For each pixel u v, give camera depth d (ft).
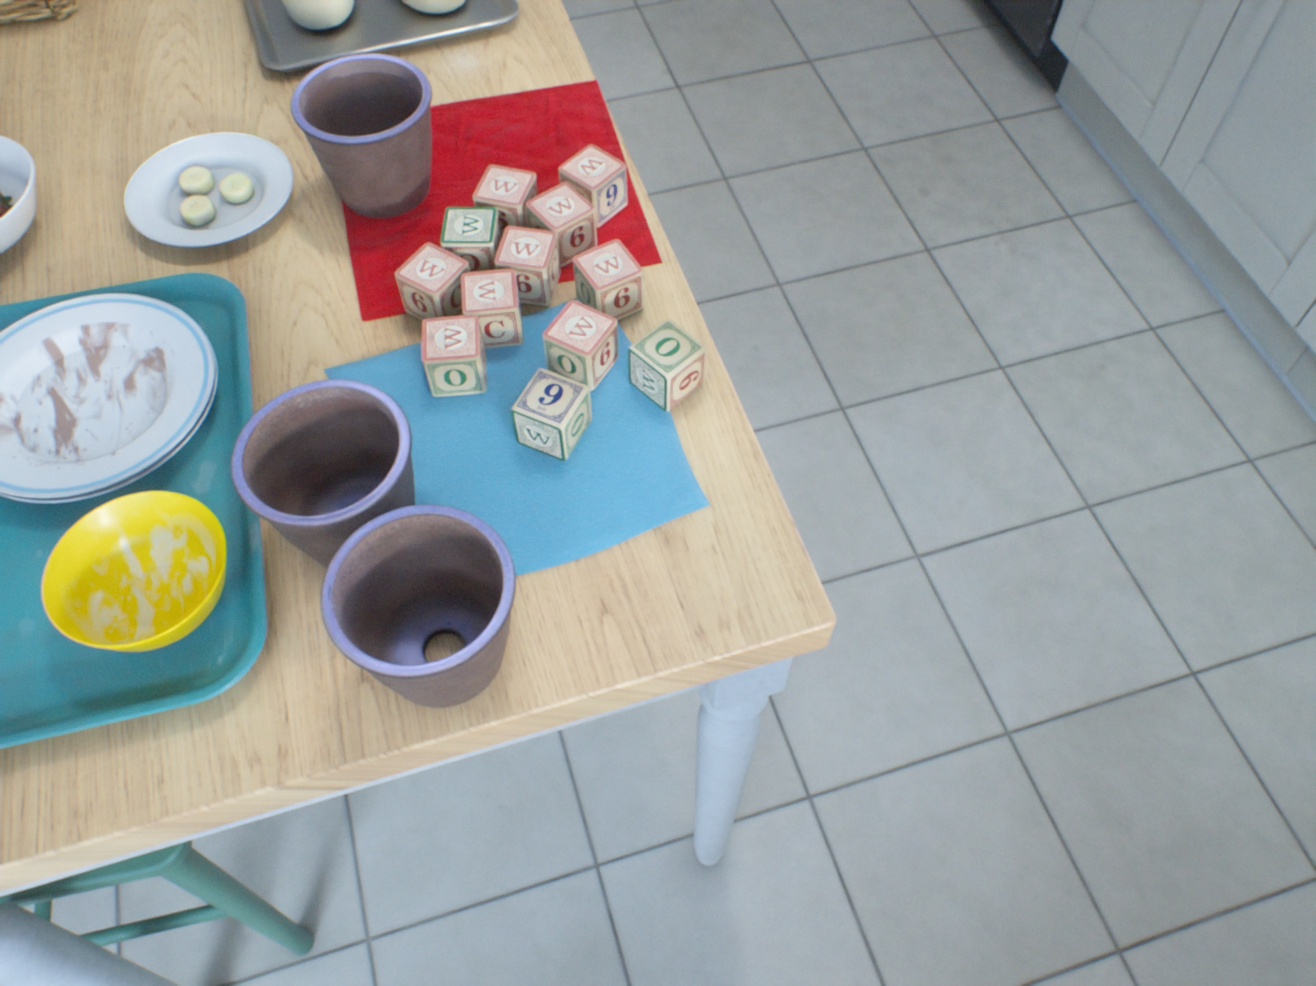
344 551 2.221
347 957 4.420
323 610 2.148
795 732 4.954
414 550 2.359
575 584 2.557
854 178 7.003
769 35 7.833
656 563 2.589
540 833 4.698
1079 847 4.677
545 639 2.479
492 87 3.569
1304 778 4.848
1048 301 6.423
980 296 6.442
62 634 2.467
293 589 2.546
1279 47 5.317
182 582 2.525
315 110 3.104
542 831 4.702
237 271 3.107
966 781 4.833
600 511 2.660
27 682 2.403
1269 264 5.701
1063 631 5.240
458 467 2.733
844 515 5.596
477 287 2.872
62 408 2.771
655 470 2.727
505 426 2.804
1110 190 6.953
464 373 2.784
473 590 2.464
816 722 4.981
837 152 7.140
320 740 2.345
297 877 4.592
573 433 2.711
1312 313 5.507
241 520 2.626
